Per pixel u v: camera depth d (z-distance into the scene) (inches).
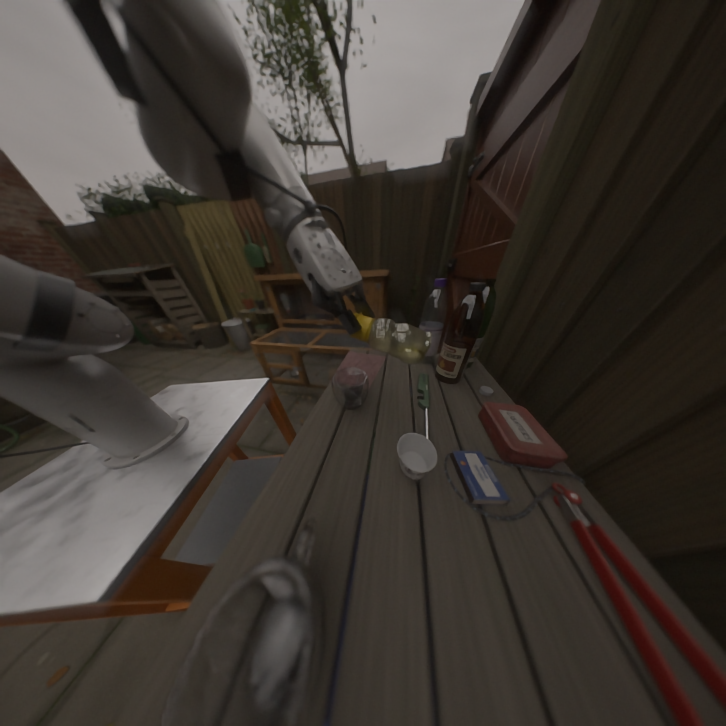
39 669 18.92
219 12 4.50
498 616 6.24
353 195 58.69
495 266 25.14
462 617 6.26
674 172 8.00
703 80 7.49
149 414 12.53
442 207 55.33
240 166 6.64
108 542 8.47
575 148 12.73
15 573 7.68
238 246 77.05
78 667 18.93
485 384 18.42
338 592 6.85
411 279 69.45
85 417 10.02
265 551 7.95
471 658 5.60
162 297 86.83
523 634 6.06
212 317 105.79
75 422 9.88
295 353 54.50
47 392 8.85
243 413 16.33
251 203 66.61
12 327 6.51
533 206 15.78
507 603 6.48
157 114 5.33
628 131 9.83
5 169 83.06
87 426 10.23
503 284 19.40
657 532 7.65
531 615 6.24
